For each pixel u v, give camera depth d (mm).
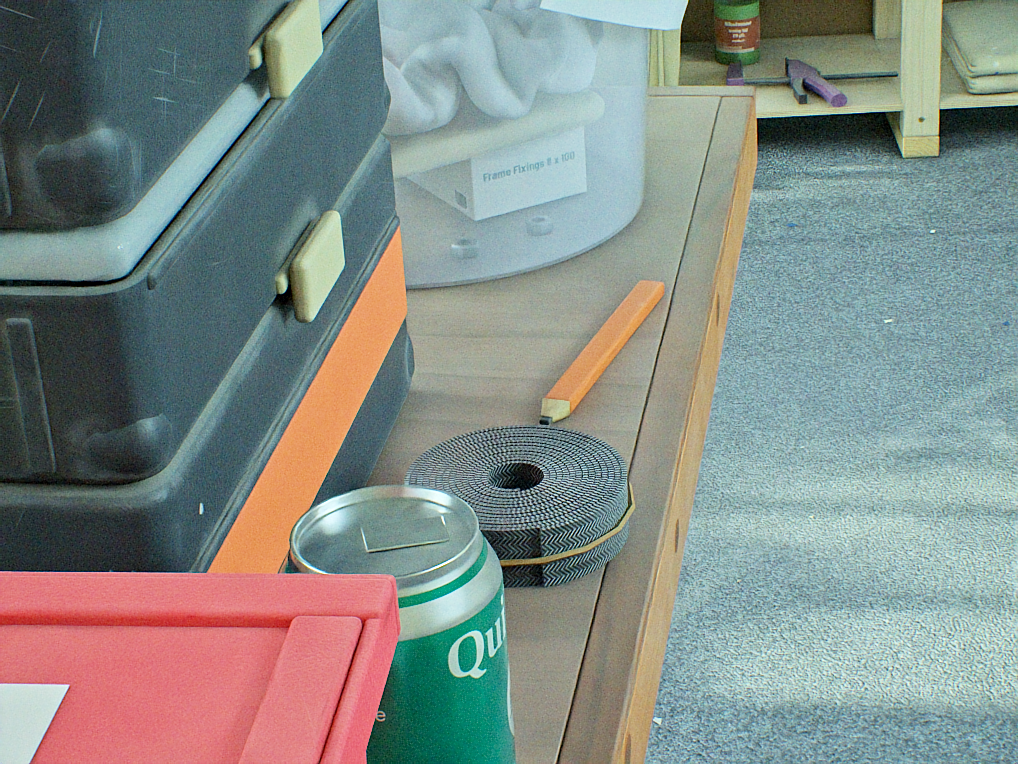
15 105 602
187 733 450
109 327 630
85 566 667
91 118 604
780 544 2709
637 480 902
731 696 2420
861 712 2378
